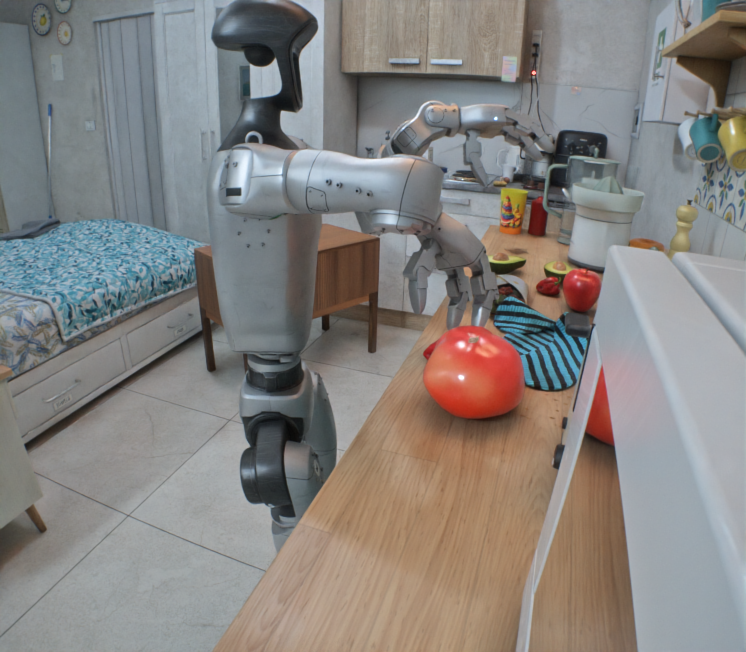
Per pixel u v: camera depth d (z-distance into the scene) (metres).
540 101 2.660
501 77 2.471
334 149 2.803
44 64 3.713
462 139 2.889
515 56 2.349
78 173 4.011
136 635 1.091
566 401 0.599
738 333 0.136
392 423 0.551
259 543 1.404
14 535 1.332
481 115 0.760
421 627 0.319
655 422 0.110
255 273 0.632
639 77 2.443
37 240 2.523
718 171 1.136
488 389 0.514
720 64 1.096
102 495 1.531
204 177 2.975
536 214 1.417
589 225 1.091
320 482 0.735
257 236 0.610
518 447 0.513
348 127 2.937
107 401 2.052
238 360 2.458
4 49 3.476
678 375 0.109
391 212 0.447
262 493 0.697
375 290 2.440
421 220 0.454
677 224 1.150
